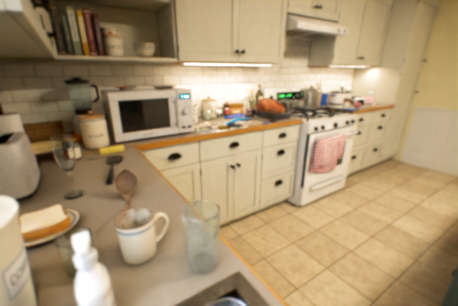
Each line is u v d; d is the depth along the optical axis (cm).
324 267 164.6
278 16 200.5
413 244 185.8
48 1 55.2
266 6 191.3
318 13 223.4
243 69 233.8
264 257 174.0
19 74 145.7
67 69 158.0
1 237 30.7
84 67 162.8
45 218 61.4
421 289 147.3
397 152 355.9
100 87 171.6
